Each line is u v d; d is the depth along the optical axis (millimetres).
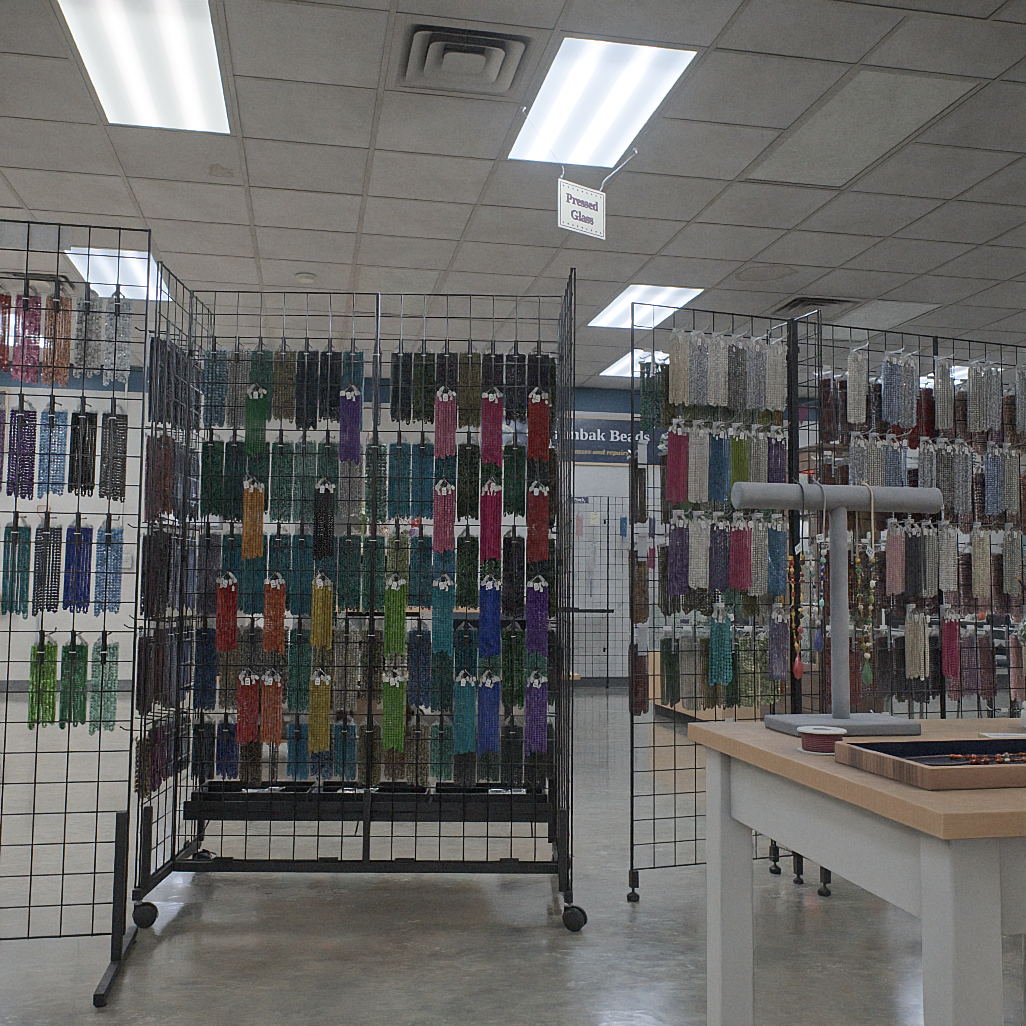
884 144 4922
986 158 5053
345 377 3478
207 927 3020
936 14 3411
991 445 3924
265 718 3327
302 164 5213
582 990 2574
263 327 8477
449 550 3440
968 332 8409
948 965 1048
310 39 4015
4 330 2755
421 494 3421
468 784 3375
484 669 3411
